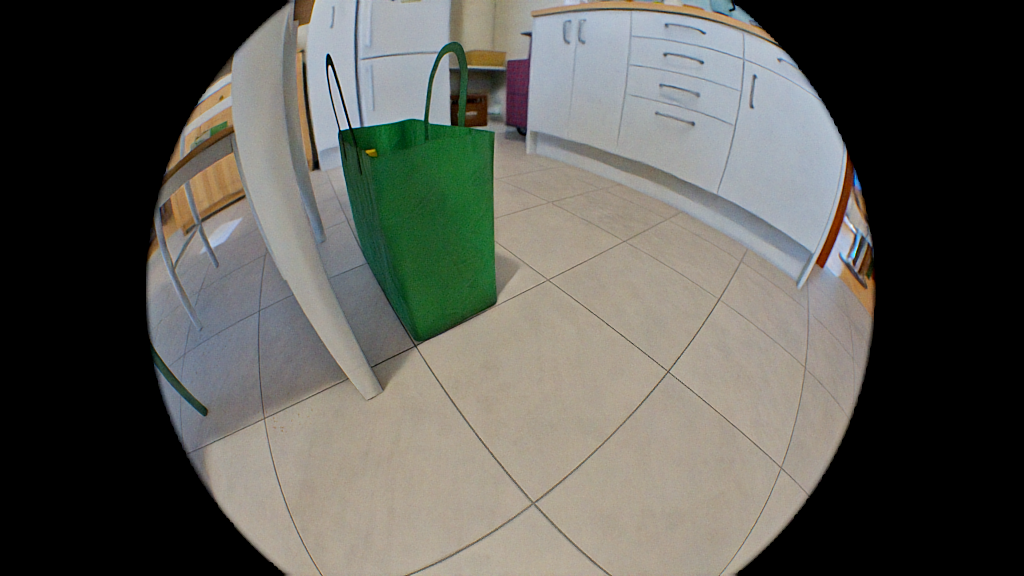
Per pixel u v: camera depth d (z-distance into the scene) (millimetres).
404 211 346
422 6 1048
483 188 404
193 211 483
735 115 639
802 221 582
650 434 363
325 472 291
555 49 1075
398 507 275
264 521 187
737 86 568
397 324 525
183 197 811
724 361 462
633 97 932
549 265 691
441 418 385
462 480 315
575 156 1403
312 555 179
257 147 143
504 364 466
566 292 614
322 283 253
